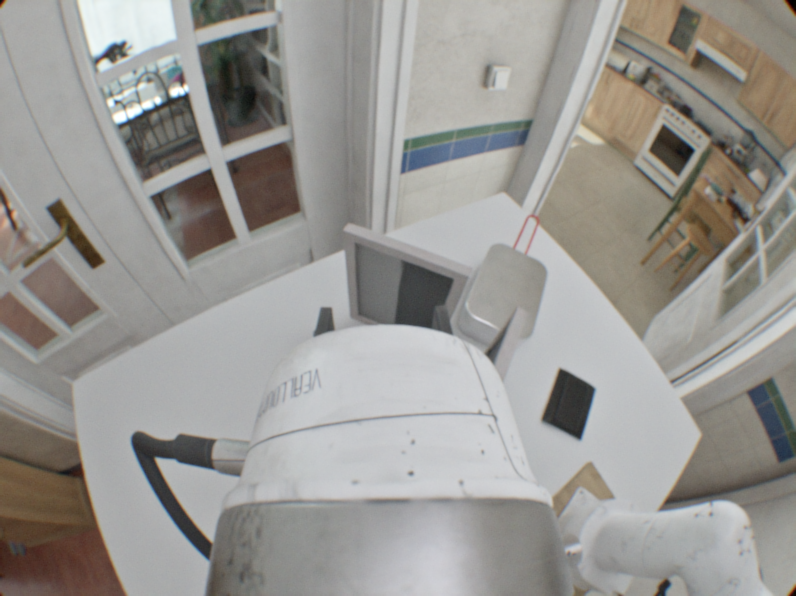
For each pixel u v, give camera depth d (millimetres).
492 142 850
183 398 420
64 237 386
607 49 589
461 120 724
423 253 345
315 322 513
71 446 724
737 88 1426
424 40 493
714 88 1689
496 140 852
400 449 57
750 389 482
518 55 616
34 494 517
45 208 347
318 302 533
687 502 686
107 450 346
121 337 710
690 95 2013
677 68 1960
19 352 448
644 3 1620
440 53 534
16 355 446
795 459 303
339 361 77
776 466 369
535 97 773
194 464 73
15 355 443
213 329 489
